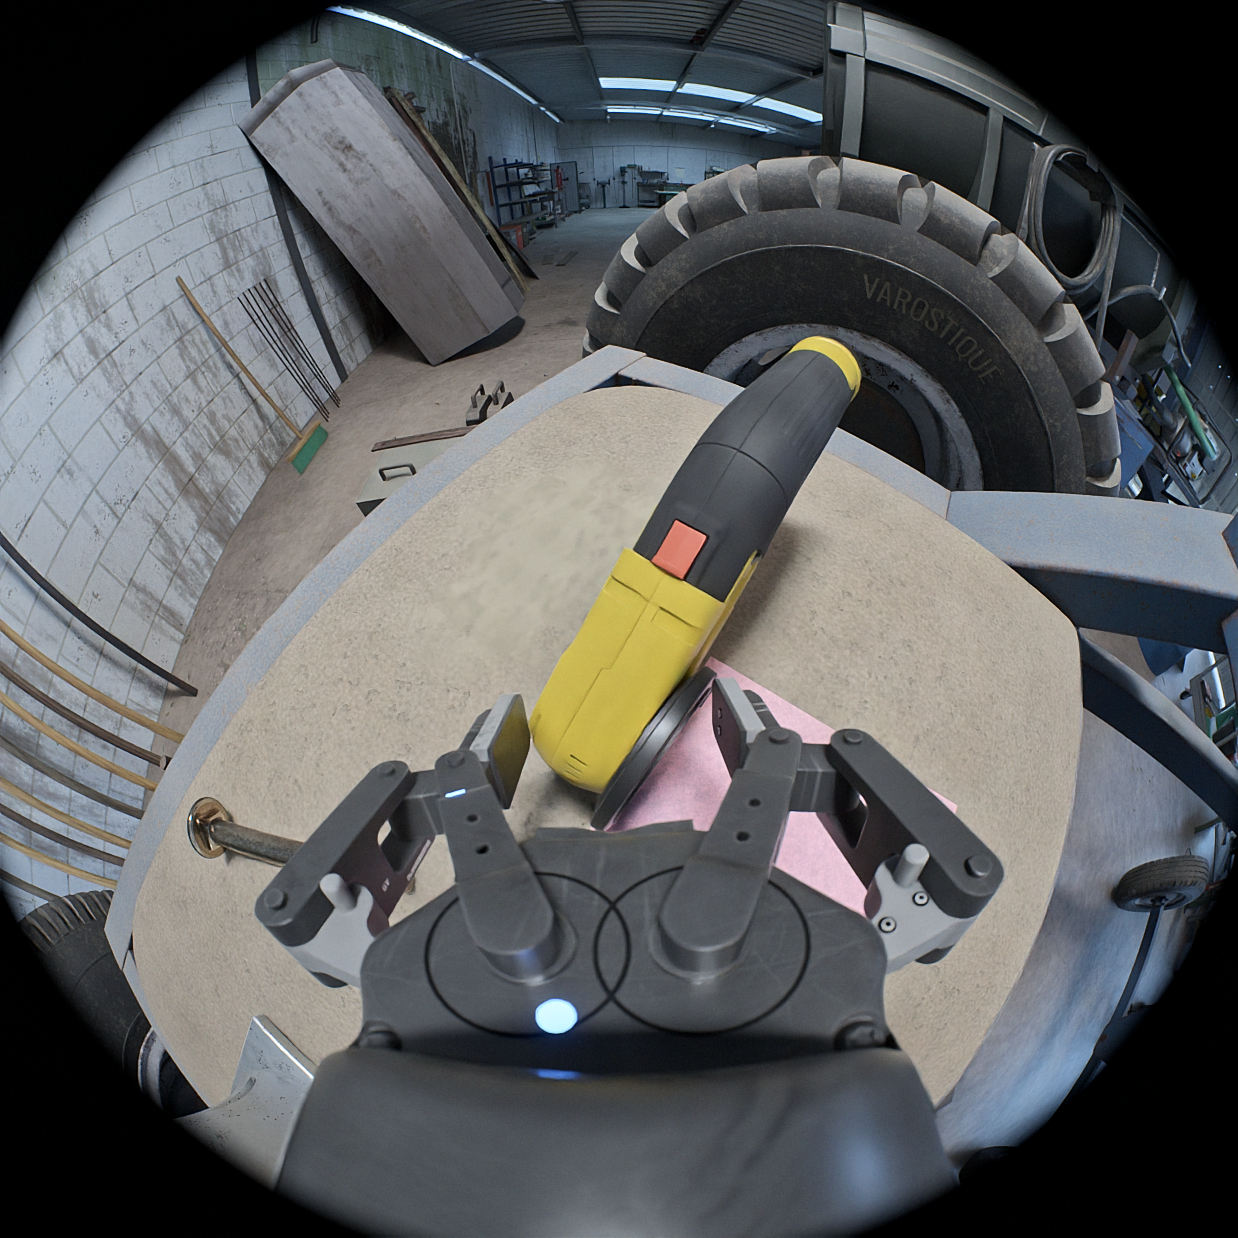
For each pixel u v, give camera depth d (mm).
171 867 138
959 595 232
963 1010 91
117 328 403
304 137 529
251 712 207
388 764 92
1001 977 94
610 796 116
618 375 487
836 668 212
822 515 271
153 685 950
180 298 670
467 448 412
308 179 784
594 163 7358
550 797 186
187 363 891
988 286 205
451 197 1316
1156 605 116
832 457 306
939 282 245
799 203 275
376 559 266
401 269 1465
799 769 87
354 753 196
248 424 1424
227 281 897
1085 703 281
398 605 245
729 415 123
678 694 131
